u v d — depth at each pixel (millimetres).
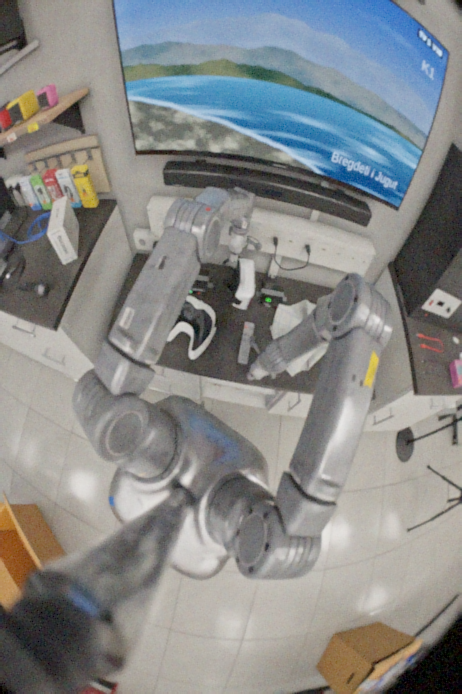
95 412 309
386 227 695
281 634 611
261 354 662
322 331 376
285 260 1009
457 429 878
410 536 698
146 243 1072
